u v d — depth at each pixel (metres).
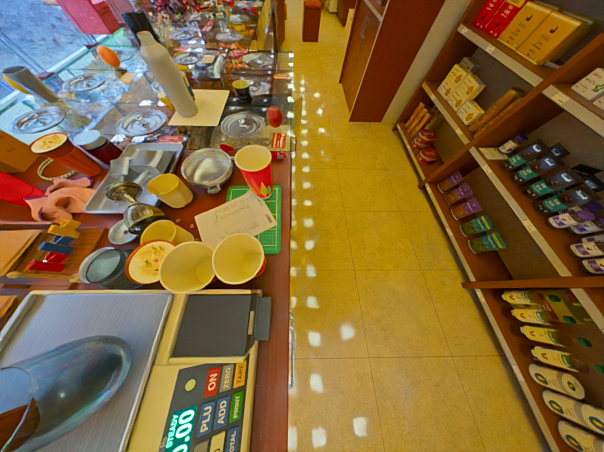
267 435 0.260
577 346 0.891
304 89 2.526
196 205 0.456
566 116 0.931
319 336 1.061
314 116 2.200
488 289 1.111
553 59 0.917
